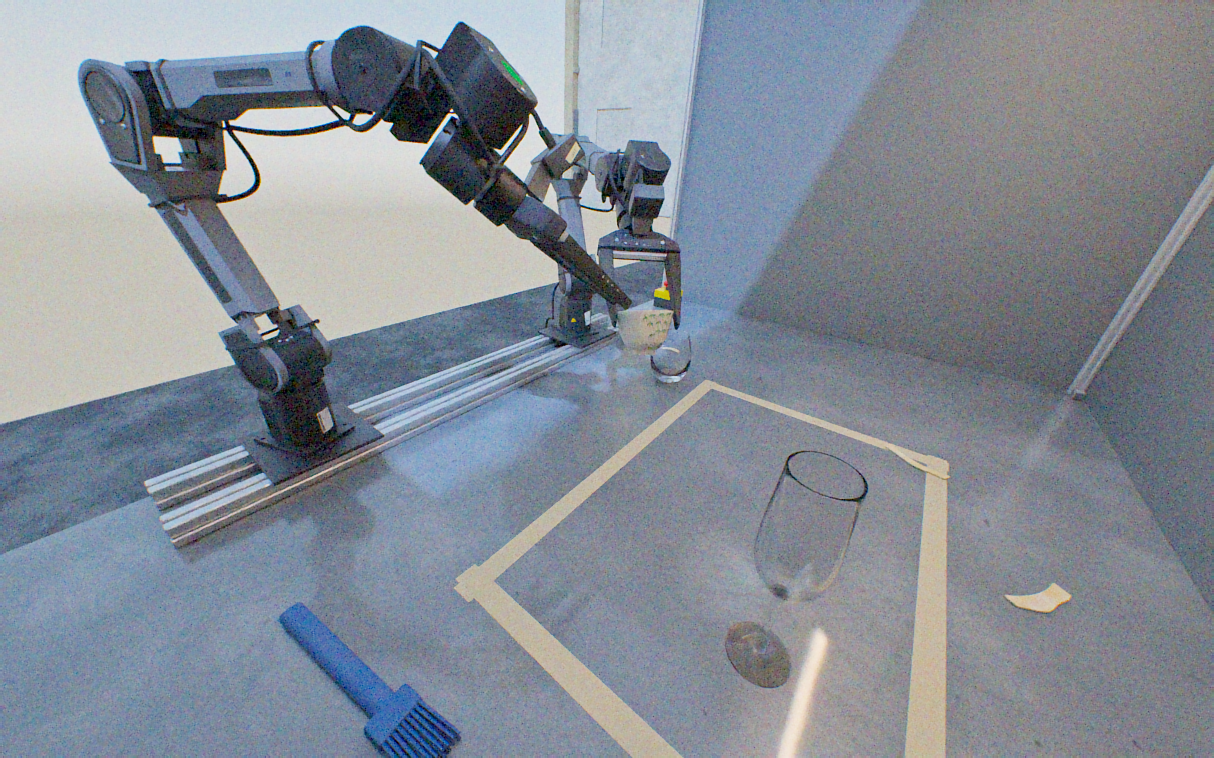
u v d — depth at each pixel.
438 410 0.680
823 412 0.784
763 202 1.164
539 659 0.371
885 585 0.455
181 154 0.458
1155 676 0.382
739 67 1.094
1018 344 0.934
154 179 0.420
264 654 0.365
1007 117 0.835
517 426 0.698
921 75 0.891
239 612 0.397
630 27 9.740
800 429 0.728
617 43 10.049
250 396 2.050
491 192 0.384
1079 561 0.496
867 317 1.099
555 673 0.362
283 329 0.555
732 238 1.250
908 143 0.939
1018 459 0.677
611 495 0.561
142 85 0.389
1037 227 0.858
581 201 12.180
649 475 0.601
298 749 0.308
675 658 0.377
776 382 0.889
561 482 0.580
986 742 0.331
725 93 1.134
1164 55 0.704
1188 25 0.682
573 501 0.548
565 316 0.981
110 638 0.371
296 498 0.531
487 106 0.333
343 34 0.325
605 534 0.501
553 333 0.990
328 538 0.478
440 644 0.379
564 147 0.402
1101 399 0.808
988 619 0.425
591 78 10.726
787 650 0.388
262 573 0.435
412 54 0.324
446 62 0.329
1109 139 0.767
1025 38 0.789
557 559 0.466
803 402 0.816
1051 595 0.449
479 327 3.036
